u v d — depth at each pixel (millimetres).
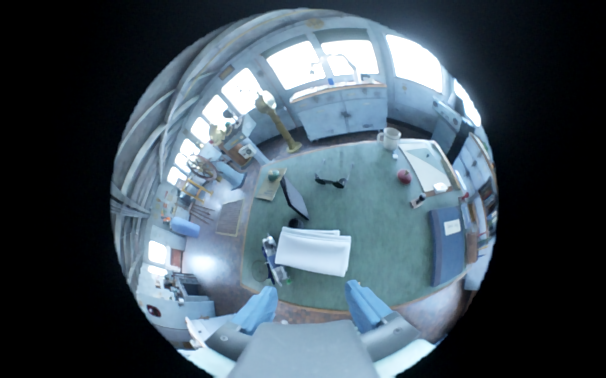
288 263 323
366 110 1188
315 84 1262
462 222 134
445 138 512
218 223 2170
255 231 521
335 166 495
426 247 217
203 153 1403
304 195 495
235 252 1633
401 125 1345
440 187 234
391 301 201
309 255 317
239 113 1781
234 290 1330
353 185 425
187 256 2603
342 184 400
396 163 379
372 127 1440
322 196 460
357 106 1168
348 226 373
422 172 305
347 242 294
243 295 1242
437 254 170
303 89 1389
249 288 404
